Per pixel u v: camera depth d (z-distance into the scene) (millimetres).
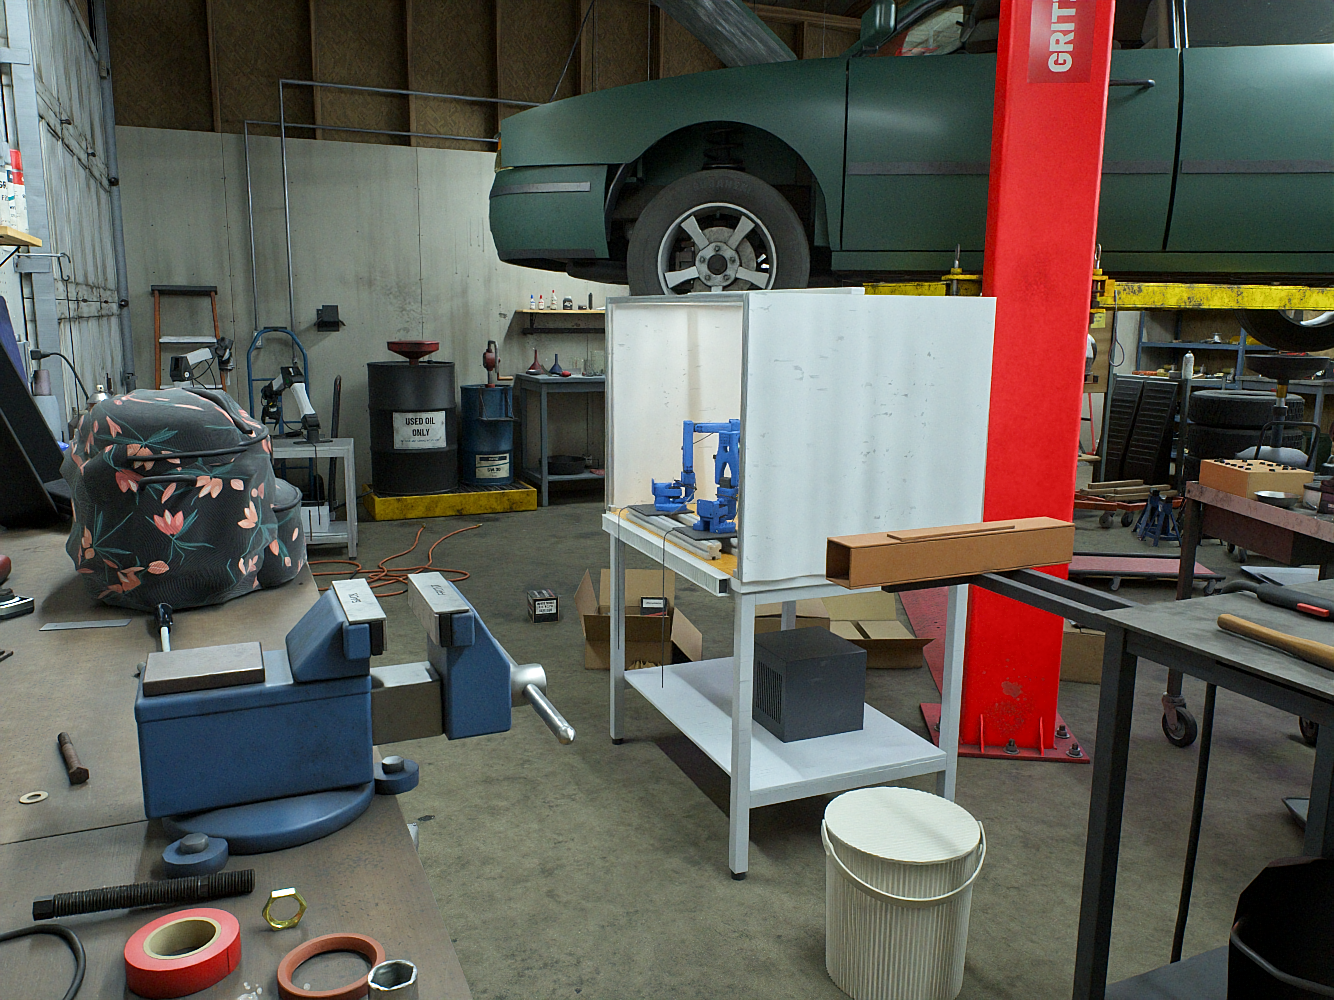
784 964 2155
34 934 666
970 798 2905
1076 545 6135
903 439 2419
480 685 851
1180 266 3566
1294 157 3416
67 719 1014
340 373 7008
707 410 3226
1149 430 7336
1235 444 6623
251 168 6579
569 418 7720
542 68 7327
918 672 3926
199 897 702
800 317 2248
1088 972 1650
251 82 6606
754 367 2231
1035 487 3065
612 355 3040
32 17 3498
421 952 652
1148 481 7292
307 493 6893
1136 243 3550
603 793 2913
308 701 796
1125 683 1562
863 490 2403
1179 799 2912
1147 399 7399
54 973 628
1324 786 1829
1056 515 3072
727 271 3756
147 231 6406
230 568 1384
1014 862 2567
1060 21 2833
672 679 3172
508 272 7351
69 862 753
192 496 1373
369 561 5571
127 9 6272
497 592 4983
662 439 3176
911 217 3601
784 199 3672
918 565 1770
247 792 790
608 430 3075
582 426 7773
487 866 2524
